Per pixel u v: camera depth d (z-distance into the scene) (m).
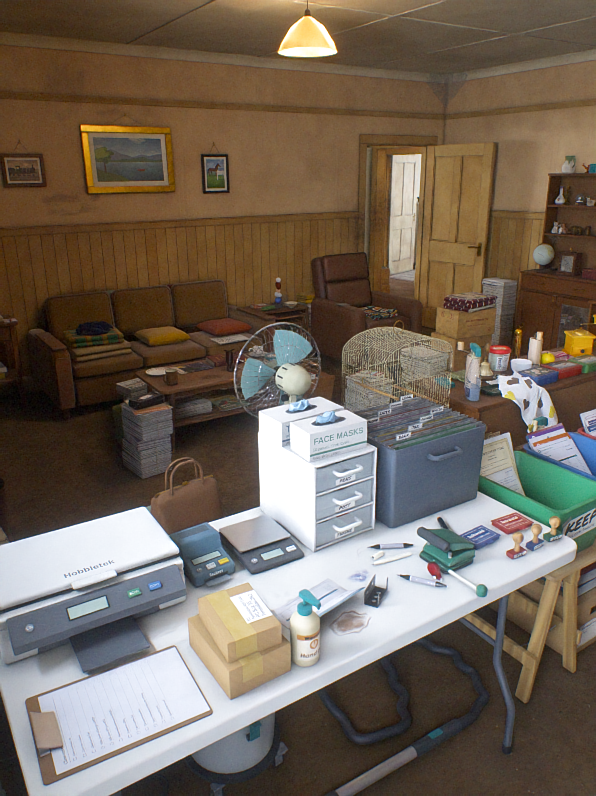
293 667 1.411
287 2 3.937
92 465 4.134
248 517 2.027
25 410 5.111
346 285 6.409
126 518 1.731
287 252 6.535
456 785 1.957
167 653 1.450
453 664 2.438
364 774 1.943
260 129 6.026
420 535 1.762
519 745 2.091
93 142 5.257
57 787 1.139
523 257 6.625
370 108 6.615
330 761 2.041
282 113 6.102
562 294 5.846
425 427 2.014
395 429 1.999
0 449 4.388
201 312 5.910
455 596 1.642
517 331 3.414
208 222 5.980
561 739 2.112
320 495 1.899
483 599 1.660
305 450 1.774
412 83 6.811
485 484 2.238
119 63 5.212
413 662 2.449
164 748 1.216
